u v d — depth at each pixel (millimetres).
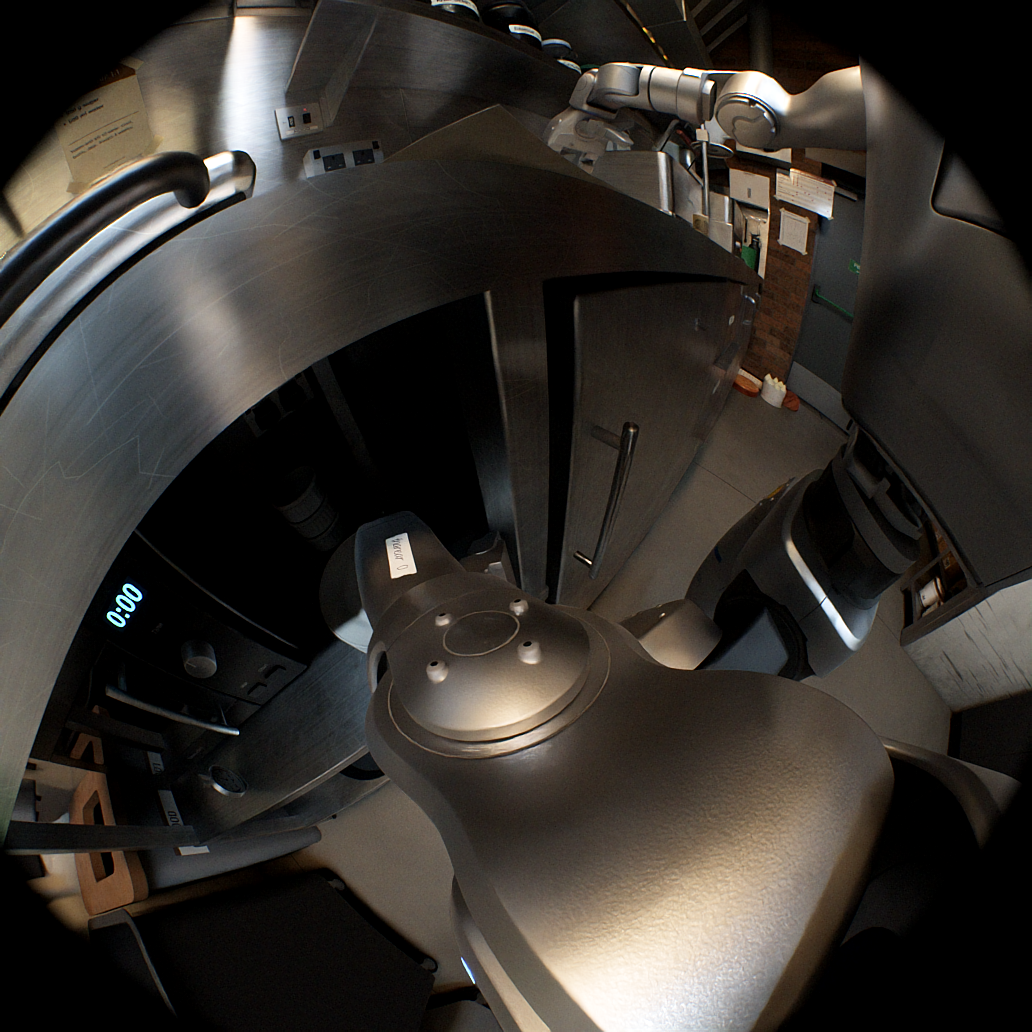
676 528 982
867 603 64
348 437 597
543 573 335
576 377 175
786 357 1295
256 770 223
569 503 271
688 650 136
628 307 166
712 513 995
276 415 448
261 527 504
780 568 109
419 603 71
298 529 396
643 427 314
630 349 199
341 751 261
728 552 287
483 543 173
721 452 1186
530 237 65
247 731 261
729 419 1339
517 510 217
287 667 289
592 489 290
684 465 839
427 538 116
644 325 195
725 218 369
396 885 340
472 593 69
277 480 579
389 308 57
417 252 51
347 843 431
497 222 56
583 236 75
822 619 81
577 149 156
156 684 133
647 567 913
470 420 181
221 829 127
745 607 142
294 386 445
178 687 160
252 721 273
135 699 86
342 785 460
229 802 170
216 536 286
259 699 269
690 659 132
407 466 578
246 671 239
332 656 341
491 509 244
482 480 223
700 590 365
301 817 376
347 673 326
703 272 168
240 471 495
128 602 103
